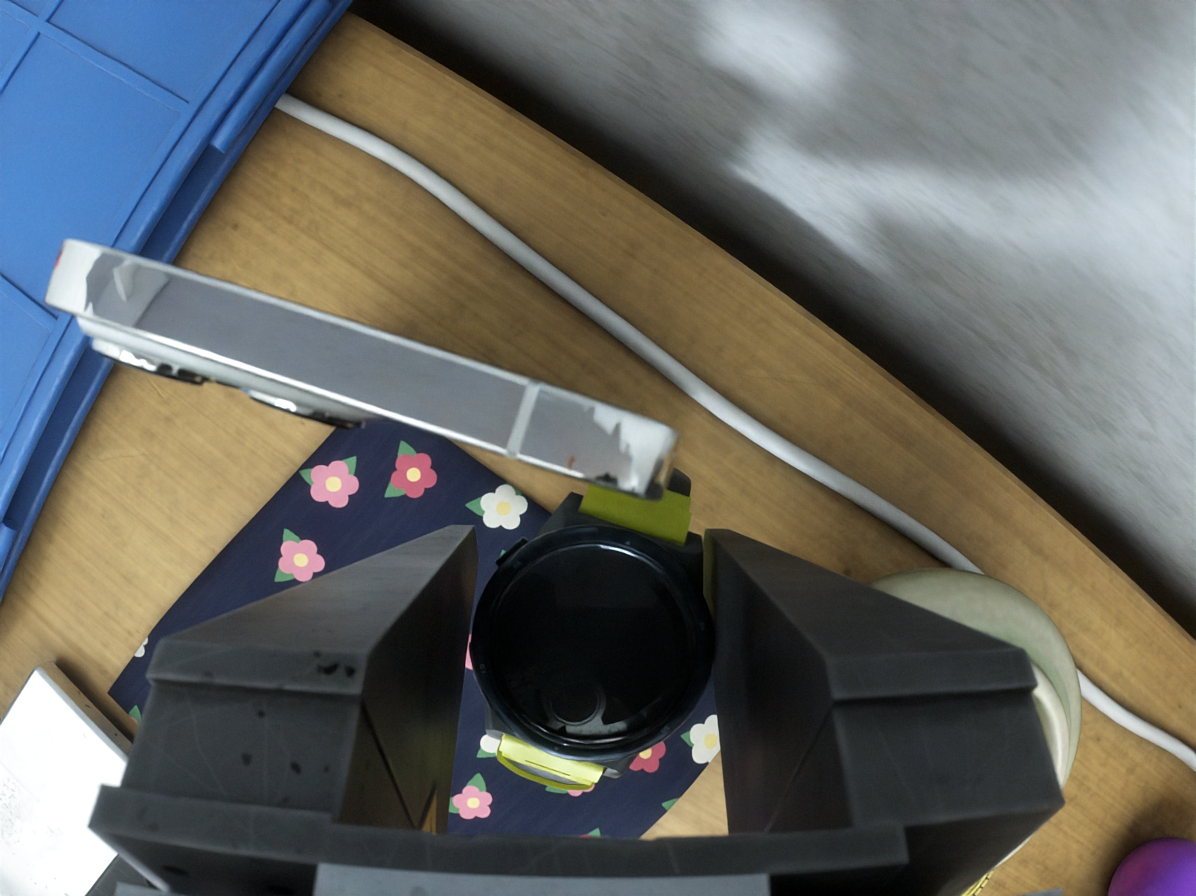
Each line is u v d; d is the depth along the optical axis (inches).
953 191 6.22
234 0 7.42
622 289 8.65
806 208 8.53
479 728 8.70
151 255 8.23
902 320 9.57
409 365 2.87
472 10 8.95
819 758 3.37
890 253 8.14
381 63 8.57
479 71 10.91
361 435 8.53
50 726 8.17
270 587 8.56
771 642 4.32
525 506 8.59
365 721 3.31
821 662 3.38
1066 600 8.78
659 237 8.65
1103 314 6.13
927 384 11.02
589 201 8.63
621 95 8.84
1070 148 4.64
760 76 6.59
